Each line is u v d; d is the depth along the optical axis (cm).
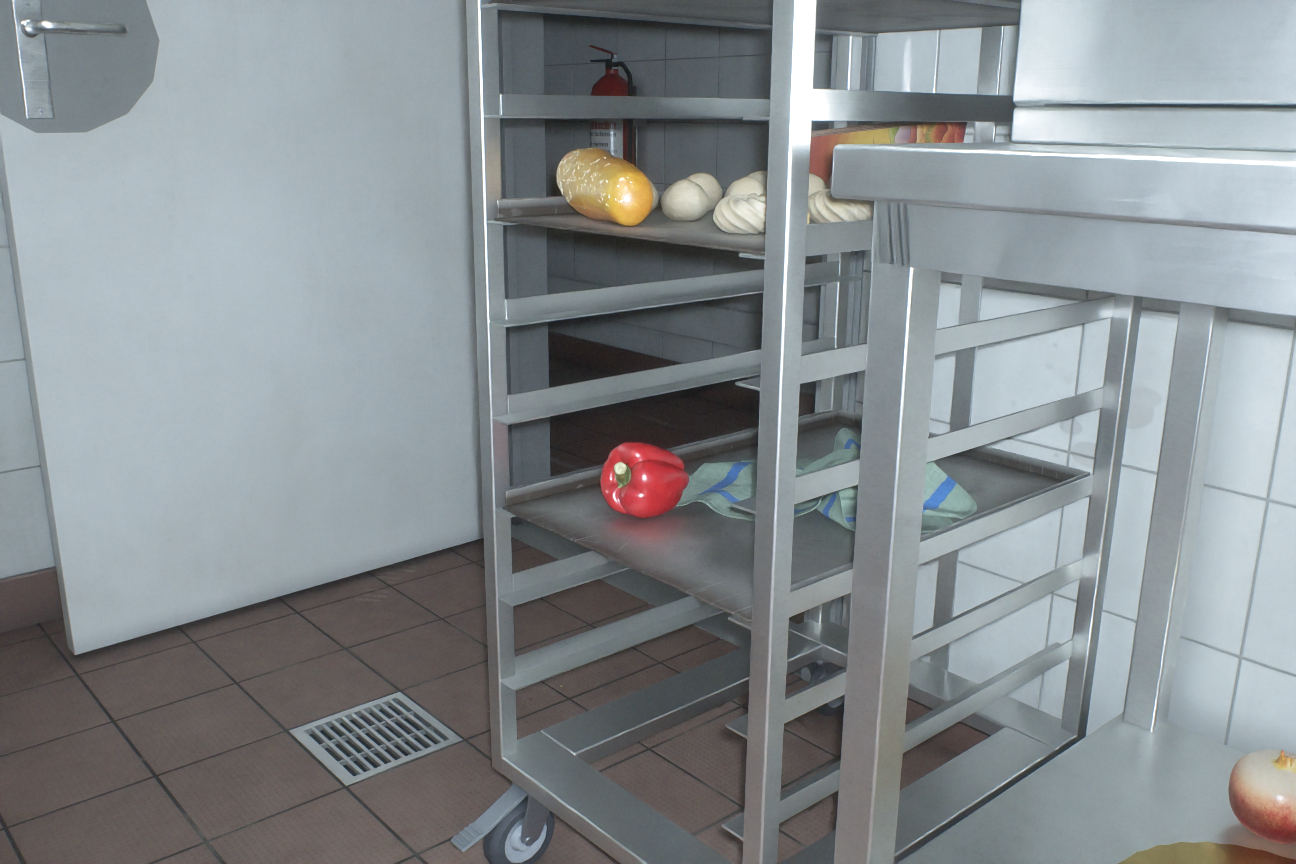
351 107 210.6
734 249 95.3
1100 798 123.9
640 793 159.4
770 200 90.2
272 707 181.8
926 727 124.3
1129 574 143.9
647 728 148.9
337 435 223.0
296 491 219.4
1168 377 135.6
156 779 161.9
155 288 193.2
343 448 224.5
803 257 91.3
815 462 142.2
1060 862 113.1
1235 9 77.0
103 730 174.3
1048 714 150.7
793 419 94.8
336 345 218.8
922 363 89.0
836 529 124.4
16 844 146.8
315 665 195.8
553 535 257.4
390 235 221.8
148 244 190.8
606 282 413.4
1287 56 75.1
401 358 229.3
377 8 209.9
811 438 159.5
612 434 339.2
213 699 184.1
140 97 185.0
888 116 97.9
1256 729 134.8
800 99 87.2
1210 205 65.3
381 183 218.1
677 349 390.2
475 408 244.4
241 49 194.5
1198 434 127.1
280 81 200.4
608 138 376.6
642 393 139.5
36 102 174.3
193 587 209.1
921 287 86.8
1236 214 64.3
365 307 221.3
